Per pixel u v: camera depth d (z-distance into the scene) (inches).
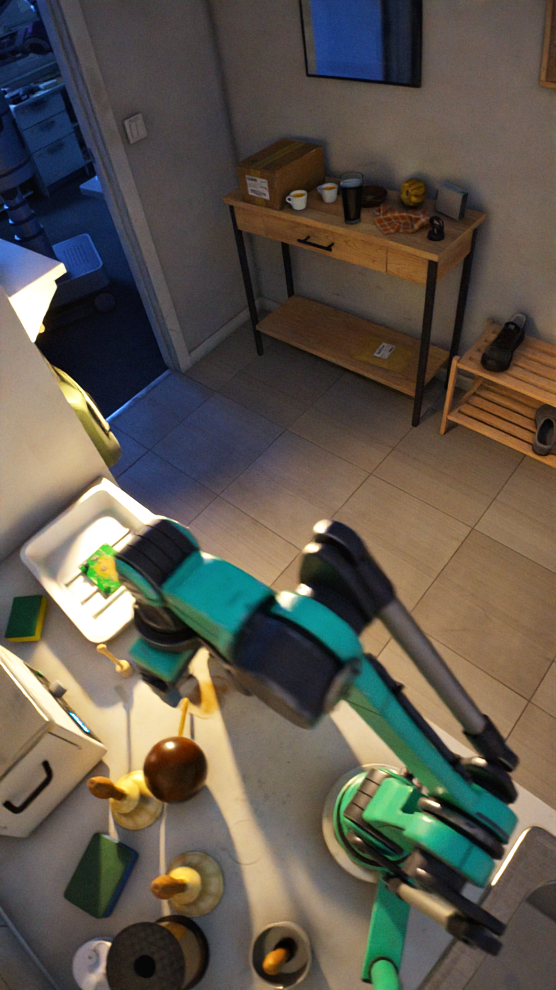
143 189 79.45
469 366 73.51
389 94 64.13
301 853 26.65
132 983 20.57
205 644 13.56
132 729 31.74
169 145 78.63
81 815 29.21
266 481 86.73
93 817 29.07
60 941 25.47
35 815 27.89
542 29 46.95
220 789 29.09
